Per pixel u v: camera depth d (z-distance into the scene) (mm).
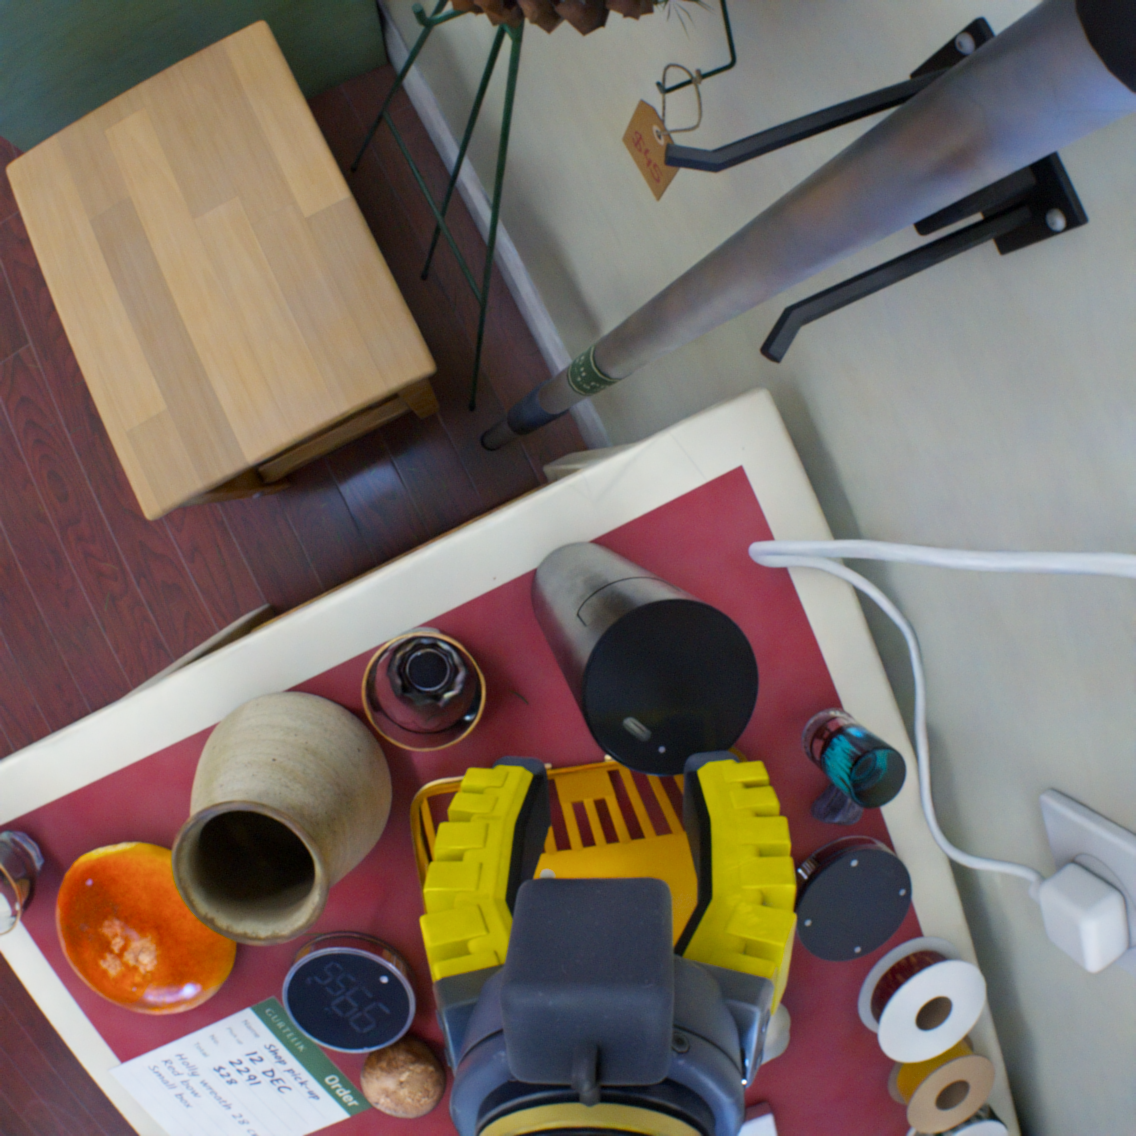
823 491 457
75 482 1115
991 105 129
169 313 661
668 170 318
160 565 1130
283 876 372
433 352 1127
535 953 108
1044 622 285
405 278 1118
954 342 269
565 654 260
